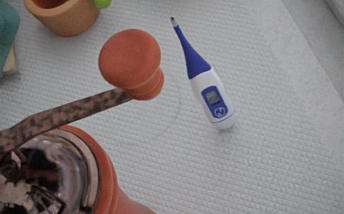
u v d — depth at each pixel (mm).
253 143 548
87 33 642
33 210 405
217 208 532
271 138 546
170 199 546
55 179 408
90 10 629
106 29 638
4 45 55
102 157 432
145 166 565
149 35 353
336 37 624
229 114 542
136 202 522
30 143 419
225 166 546
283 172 530
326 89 553
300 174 526
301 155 533
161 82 367
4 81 644
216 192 538
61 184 408
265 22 596
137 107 592
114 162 574
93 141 439
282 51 579
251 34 593
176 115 578
